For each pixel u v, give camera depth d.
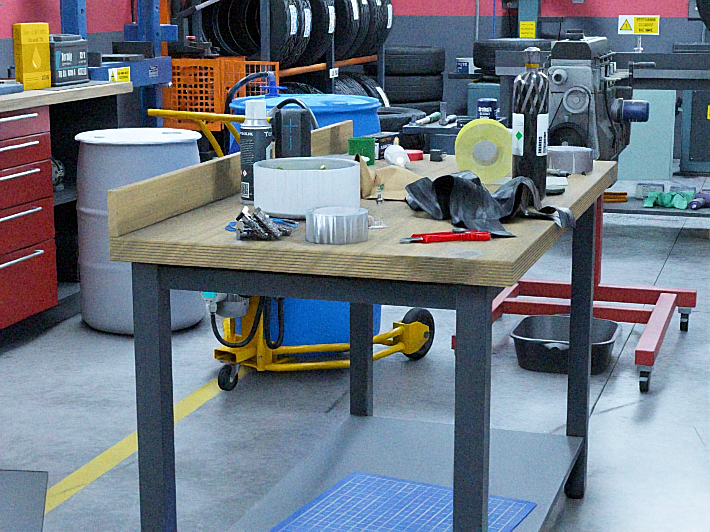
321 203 2.454
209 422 4.052
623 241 6.937
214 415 4.118
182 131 5.240
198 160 5.111
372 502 2.959
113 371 4.589
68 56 5.236
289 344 4.441
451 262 2.130
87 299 5.094
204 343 4.950
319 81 8.435
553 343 4.508
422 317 4.739
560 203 2.664
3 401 4.257
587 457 3.750
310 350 4.402
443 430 3.449
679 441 3.882
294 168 2.625
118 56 6.085
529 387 4.406
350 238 2.241
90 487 3.525
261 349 4.381
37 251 4.936
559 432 3.961
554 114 4.440
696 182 9.033
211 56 7.191
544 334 4.868
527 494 3.014
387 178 2.844
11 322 4.826
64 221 5.702
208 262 2.260
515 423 4.043
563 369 4.549
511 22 10.458
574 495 3.443
